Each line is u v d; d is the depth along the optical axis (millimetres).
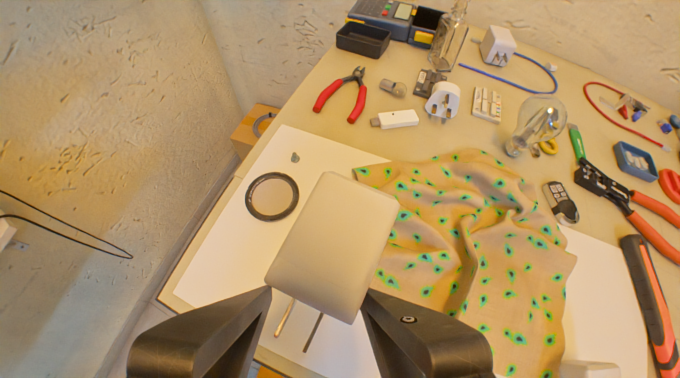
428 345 63
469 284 220
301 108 376
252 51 881
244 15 754
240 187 308
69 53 463
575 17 416
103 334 792
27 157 448
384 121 353
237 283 252
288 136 348
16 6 328
